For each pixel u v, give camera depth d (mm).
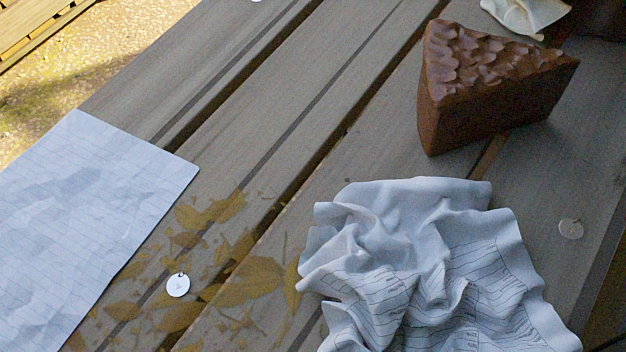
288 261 328
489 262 307
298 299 313
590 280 308
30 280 332
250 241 337
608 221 328
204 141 387
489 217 307
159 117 403
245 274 324
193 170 371
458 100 311
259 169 369
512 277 307
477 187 323
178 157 378
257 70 425
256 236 353
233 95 411
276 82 416
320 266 316
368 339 273
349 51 430
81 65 1587
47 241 345
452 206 321
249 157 376
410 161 364
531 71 317
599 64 403
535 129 372
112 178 372
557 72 322
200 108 405
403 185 323
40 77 1570
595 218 330
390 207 329
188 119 400
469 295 290
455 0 455
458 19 442
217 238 341
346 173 362
